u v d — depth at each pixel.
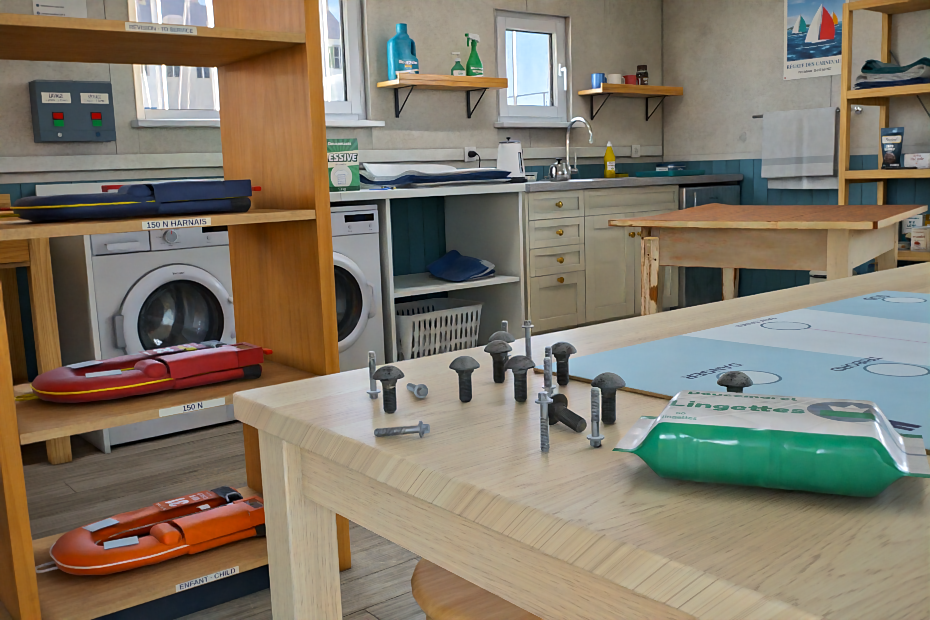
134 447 3.412
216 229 3.556
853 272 4.963
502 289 4.670
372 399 0.958
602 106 5.685
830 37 5.064
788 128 5.200
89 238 3.267
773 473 0.630
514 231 4.542
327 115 4.529
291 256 2.249
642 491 0.658
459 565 0.778
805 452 0.619
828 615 0.466
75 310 3.413
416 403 0.935
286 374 2.234
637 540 0.571
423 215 4.906
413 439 0.808
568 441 0.786
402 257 4.848
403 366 1.119
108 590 1.979
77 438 3.560
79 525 2.640
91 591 1.976
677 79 5.919
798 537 0.566
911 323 1.251
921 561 0.524
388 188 4.034
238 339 2.556
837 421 0.631
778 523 0.589
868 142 4.978
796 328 1.245
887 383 0.921
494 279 4.488
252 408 0.970
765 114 5.306
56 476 3.098
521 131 5.287
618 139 5.806
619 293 5.078
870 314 1.336
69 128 3.639
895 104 4.835
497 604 1.092
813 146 5.086
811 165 5.109
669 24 5.911
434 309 4.845
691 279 5.393
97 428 1.862
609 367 1.044
